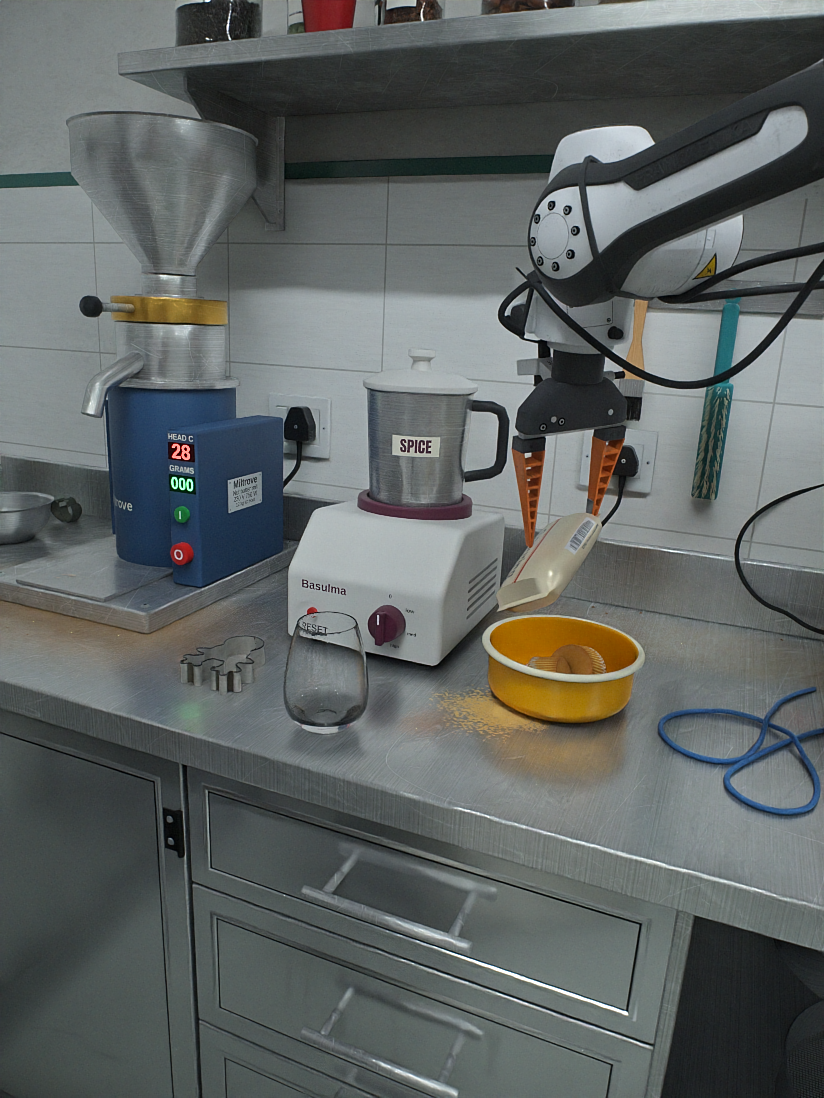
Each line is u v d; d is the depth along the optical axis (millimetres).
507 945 717
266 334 1368
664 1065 706
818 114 433
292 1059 871
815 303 1036
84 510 1579
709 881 610
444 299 1233
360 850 756
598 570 1205
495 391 1237
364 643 966
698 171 489
